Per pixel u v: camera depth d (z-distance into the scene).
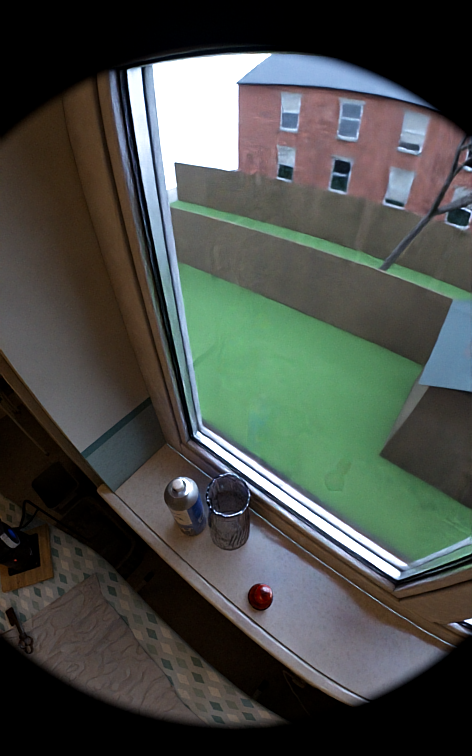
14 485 1.732
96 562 0.702
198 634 1.270
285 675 1.112
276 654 0.452
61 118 0.245
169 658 0.573
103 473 0.582
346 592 0.513
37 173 0.259
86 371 0.435
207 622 1.304
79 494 1.499
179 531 0.590
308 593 0.514
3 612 0.602
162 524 0.598
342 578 0.529
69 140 0.265
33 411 0.453
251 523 0.600
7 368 0.387
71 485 1.721
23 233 0.279
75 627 0.601
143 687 0.529
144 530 0.590
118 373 0.489
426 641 0.444
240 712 0.500
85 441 0.500
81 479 1.773
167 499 0.460
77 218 0.317
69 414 0.446
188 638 1.258
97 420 0.501
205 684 0.540
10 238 0.272
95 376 0.453
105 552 1.429
